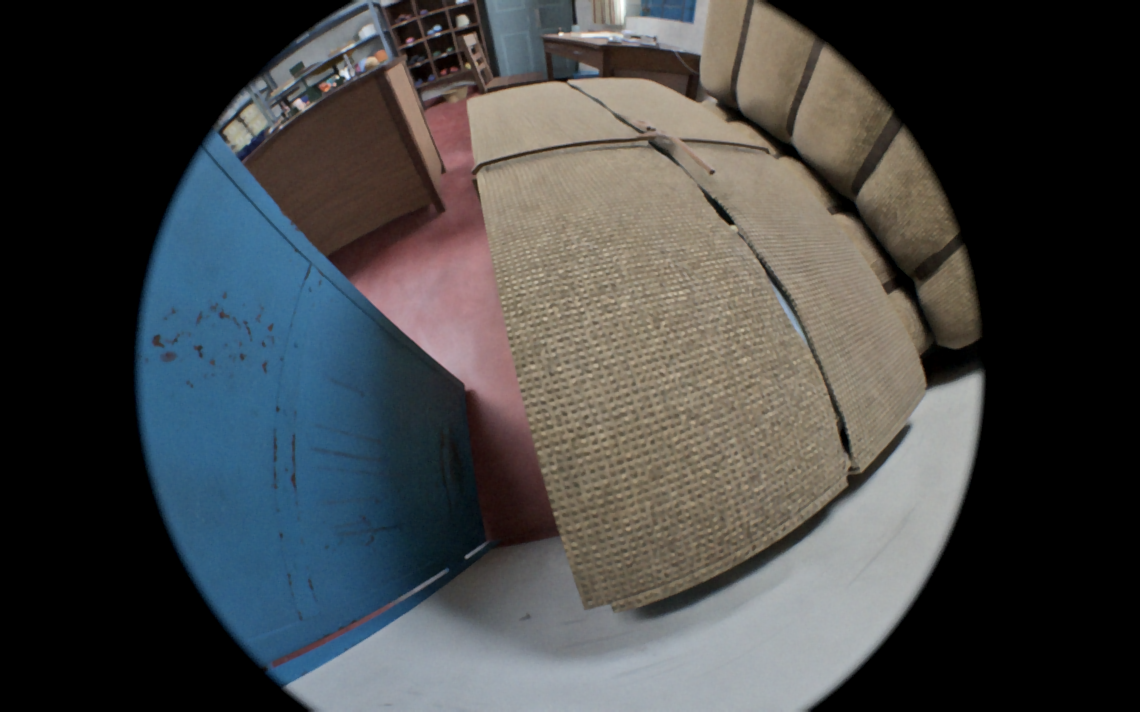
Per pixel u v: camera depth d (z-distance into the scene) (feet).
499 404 3.082
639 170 0.937
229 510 0.370
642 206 0.843
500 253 0.800
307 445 0.827
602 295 0.728
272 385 0.695
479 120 1.269
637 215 0.825
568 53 3.387
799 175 1.226
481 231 4.042
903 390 0.531
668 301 0.710
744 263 0.742
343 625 0.580
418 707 0.263
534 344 0.694
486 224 0.865
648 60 2.655
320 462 0.877
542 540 2.192
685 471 0.566
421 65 5.700
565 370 0.667
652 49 2.392
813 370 0.609
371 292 3.845
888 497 0.434
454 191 4.571
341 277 1.194
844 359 0.607
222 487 0.374
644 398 0.622
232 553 0.314
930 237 0.442
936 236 0.404
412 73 5.868
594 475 0.579
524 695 0.343
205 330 0.393
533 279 0.755
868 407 0.544
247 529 0.410
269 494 0.559
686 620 0.520
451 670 0.445
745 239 0.862
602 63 2.710
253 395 0.593
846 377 0.590
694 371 0.639
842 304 0.669
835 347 0.624
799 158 1.315
